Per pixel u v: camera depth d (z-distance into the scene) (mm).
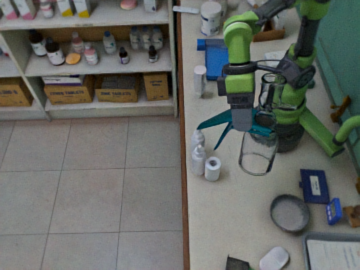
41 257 1776
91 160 2111
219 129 1113
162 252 1765
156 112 2272
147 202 1932
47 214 1914
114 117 2305
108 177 2036
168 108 2237
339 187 976
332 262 850
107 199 1953
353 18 1006
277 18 1297
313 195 950
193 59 1313
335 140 857
